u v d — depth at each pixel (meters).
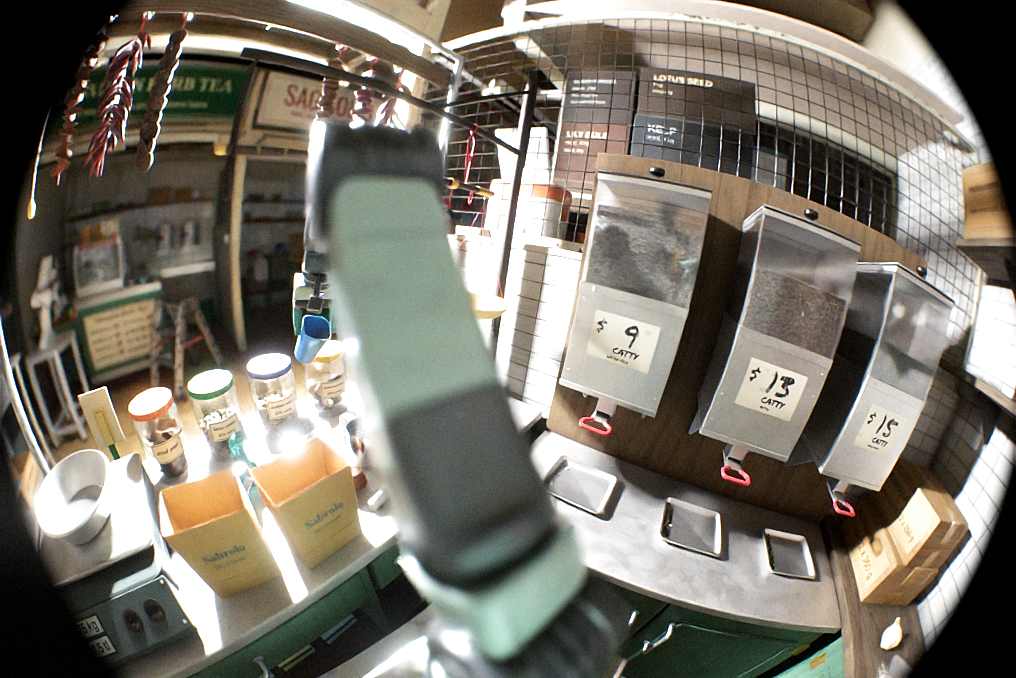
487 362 0.166
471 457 0.141
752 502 0.608
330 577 0.333
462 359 0.158
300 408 0.709
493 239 0.892
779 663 0.297
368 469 0.577
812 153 0.944
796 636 0.258
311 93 2.145
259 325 3.257
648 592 0.419
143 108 0.731
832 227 0.400
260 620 0.218
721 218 0.544
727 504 0.622
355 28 0.441
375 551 0.410
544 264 0.832
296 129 2.220
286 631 0.249
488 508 0.135
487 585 0.118
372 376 0.136
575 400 0.828
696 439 0.674
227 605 0.209
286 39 1.525
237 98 1.518
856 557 0.308
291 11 0.290
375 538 0.427
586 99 0.950
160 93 0.181
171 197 2.093
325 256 0.465
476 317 0.173
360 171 0.163
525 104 0.695
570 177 1.081
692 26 0.551
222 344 2.565
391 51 0.560
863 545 0.306
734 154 0.714
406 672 0.191
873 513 0.326
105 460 0.171
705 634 0.373
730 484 0.639
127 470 0.225
